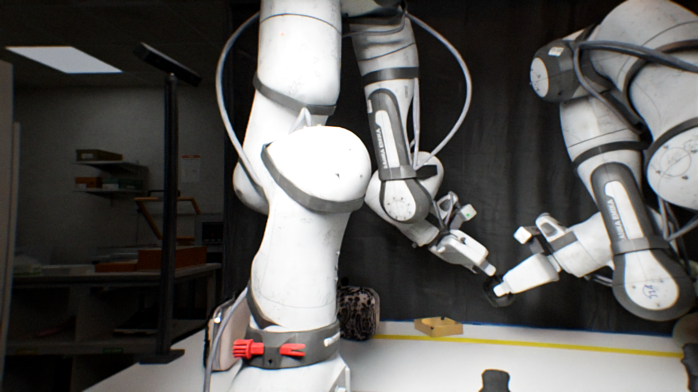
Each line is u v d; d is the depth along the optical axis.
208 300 2.818
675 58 0.516
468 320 1.203
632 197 0.724
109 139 4.848
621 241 0.722
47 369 2.833
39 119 4.975
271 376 0.485
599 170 0.758
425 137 1.239
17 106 5.019
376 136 0.757
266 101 0.556
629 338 1.101
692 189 0.458
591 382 0.797
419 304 1.219
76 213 4.852
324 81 0.549
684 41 0.556
